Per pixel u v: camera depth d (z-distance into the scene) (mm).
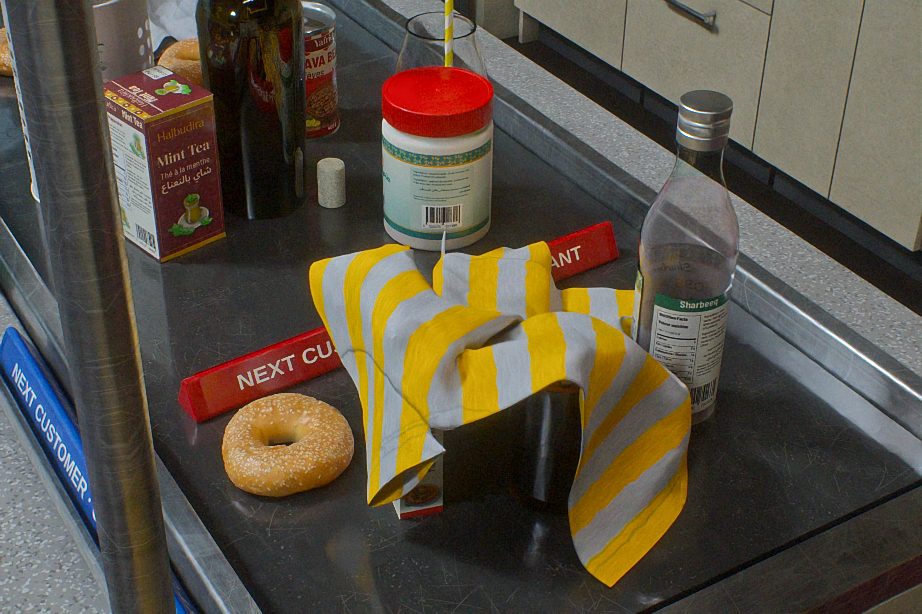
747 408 995
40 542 875
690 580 856
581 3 3296
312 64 1272
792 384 1019
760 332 1072
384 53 1482
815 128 2738
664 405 890
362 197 1232
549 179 1263
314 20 1281
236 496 912
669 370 932
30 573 853
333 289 892
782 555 874
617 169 1218
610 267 1144
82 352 527
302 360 1008
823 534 890
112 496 566
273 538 880
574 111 1376
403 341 814
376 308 844
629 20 3154
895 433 974
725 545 881
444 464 941
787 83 2770
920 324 1084
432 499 895
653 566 865
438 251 1161
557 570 861
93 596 838
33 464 928
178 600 799
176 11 1518
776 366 1036
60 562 861
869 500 917
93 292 512
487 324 844
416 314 827
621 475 876
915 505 914
